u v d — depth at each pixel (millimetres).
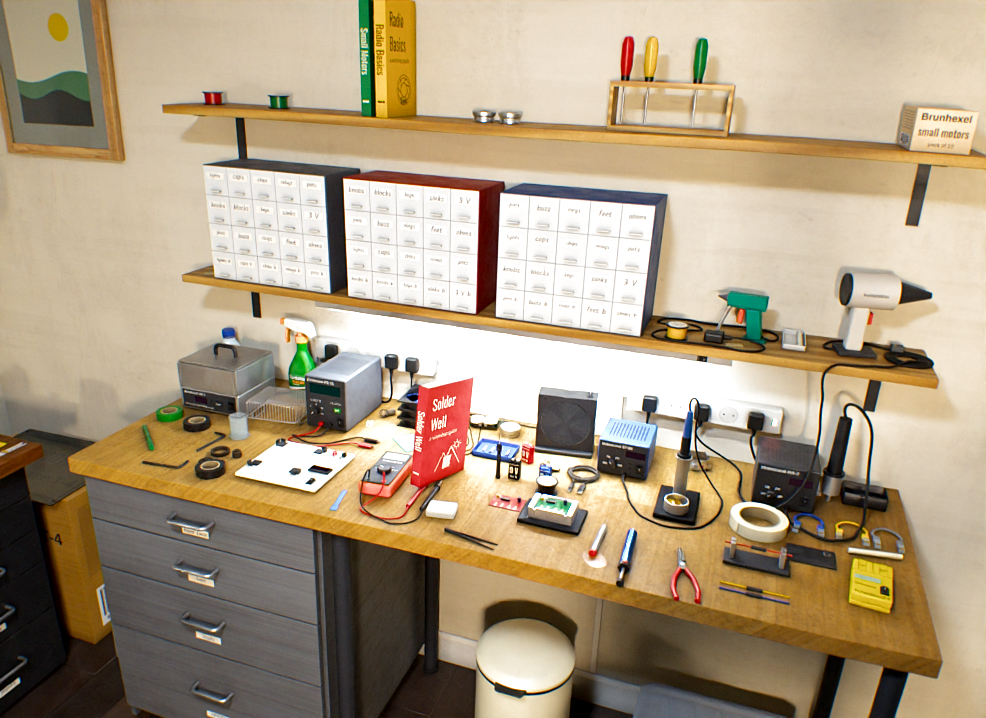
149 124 2104
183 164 2112
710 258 1736
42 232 2365
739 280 1732
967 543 1765
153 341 2367
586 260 1645
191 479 1702
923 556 1809
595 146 1735
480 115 1679
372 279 1836
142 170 2163
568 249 1650
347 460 1778
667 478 1778
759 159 1634
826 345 1656
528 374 1986
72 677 2282
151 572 1835
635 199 1622
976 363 1630
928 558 1807
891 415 1725
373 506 1620
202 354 2035
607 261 1631
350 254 1831
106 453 1799
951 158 1355
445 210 1712
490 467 1793
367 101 1700
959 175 1523
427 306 1810
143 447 1832
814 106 1567
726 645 2068
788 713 2077
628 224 1590
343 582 1672
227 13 1918
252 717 1896
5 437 2087
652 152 1700
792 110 1582
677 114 1657
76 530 2275
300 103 1936
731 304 1665
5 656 2102
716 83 1612
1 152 2311
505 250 1698
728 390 1827
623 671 2209
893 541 1571
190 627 1857
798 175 1620
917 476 1751
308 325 2046
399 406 1968
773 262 1695
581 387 1949
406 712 2212
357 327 2109
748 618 1337
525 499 1666
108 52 2051
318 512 1593
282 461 1765
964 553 1775
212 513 1700
